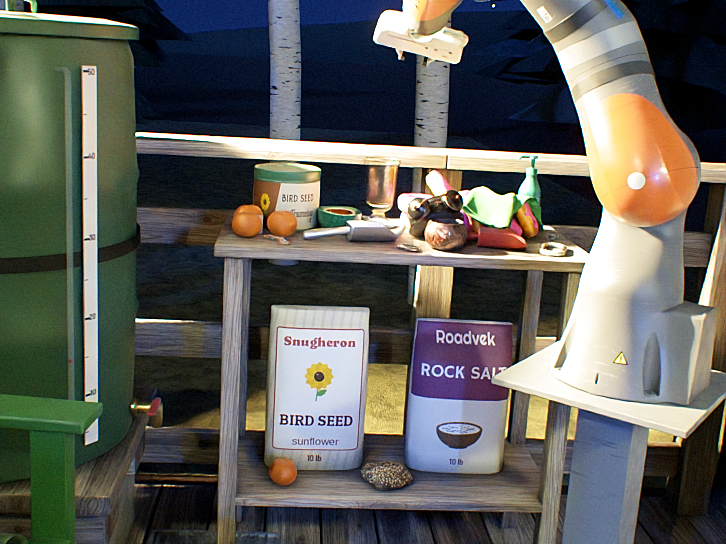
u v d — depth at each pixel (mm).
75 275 1736
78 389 1795
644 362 1481
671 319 1471
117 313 1858
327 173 9097
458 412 2112
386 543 2278
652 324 1474
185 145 2184
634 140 1394
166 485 2506
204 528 2296
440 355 2091
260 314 4195
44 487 1428
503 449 2170
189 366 3470
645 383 1493
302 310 2073
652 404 1465
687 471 2486
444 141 4323
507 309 4530
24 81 1603
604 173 1422
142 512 2356
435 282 2322
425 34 1932
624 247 1520
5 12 1605
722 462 2479
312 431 2095
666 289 1477
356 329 2075
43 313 1706
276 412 2086
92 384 1796
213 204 6970
